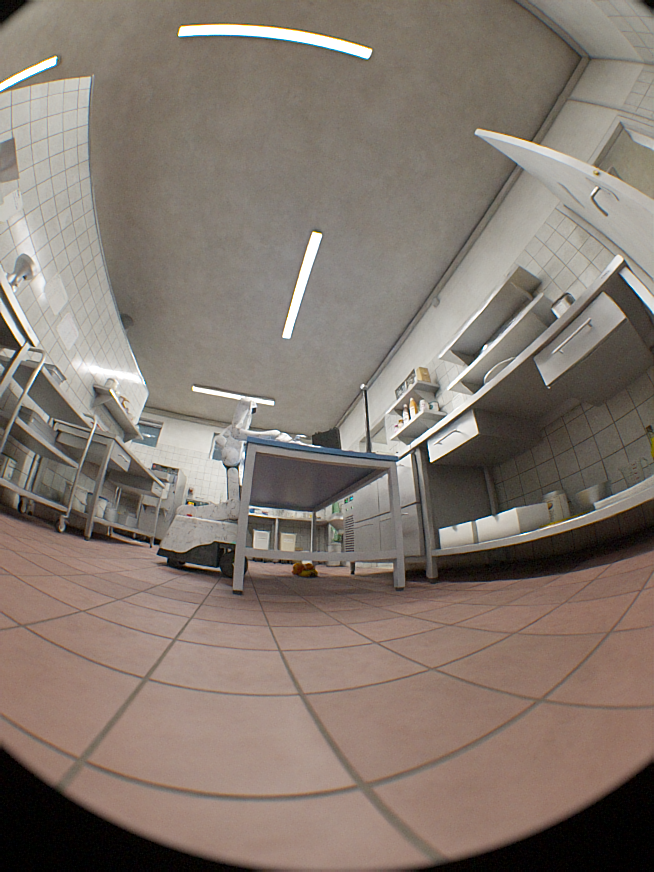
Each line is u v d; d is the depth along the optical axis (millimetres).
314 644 400
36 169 625
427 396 2669
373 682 231
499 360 1779
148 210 2052
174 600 577
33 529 712
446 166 1832
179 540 1423
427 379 2648
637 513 687
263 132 1613
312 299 3189
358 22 779
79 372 1859
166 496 3872
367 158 1843
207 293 3041
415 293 3088
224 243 2513
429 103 1359
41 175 693
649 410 753
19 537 460
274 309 3305
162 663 202
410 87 1259
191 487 4824
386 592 1083
